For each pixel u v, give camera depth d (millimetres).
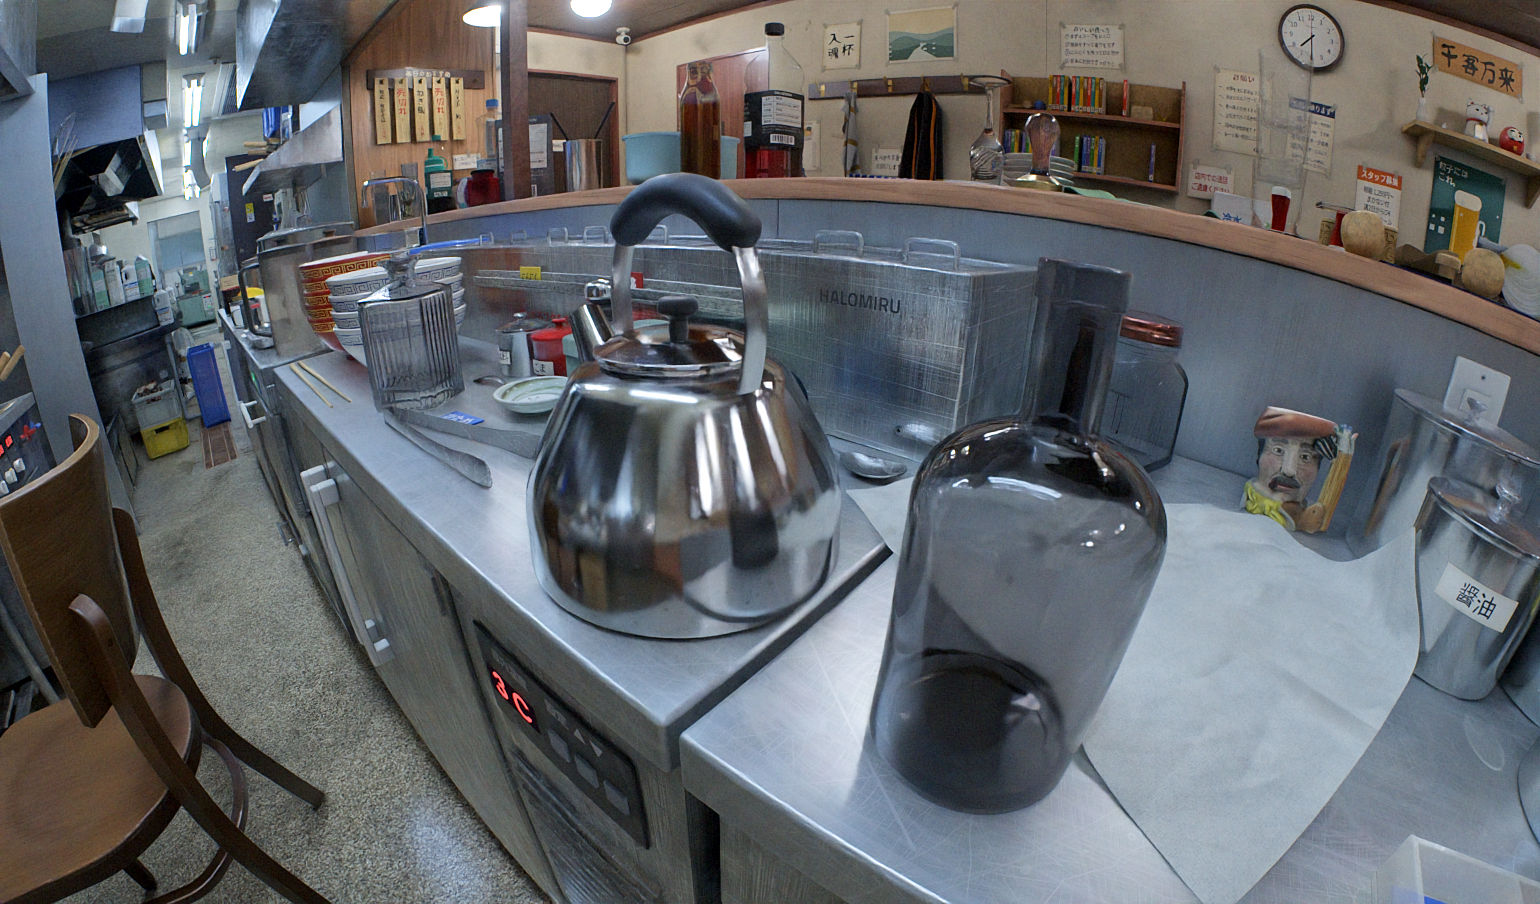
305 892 615
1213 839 167
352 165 1992
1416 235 1250
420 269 686
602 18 3076
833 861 199
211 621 1412
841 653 290
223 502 2124
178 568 1645
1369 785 163
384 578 624
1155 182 1992
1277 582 302
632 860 393
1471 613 176
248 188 2049
